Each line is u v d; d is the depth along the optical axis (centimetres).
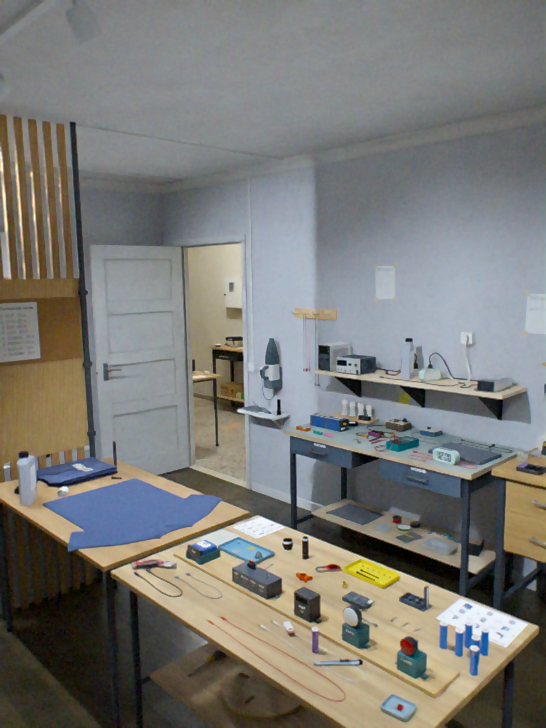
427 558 384.0
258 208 470.4
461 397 363.4
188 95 280.3
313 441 373.8
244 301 491.9
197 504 274.1
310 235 435.1
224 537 238.9
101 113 308.3
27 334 319.4
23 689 267.4
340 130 353.1
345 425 384.9
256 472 506.8
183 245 543.6
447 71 252.9
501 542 293.9
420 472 320.1
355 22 202.2
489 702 254.5
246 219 481.5
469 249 349.4
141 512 265.8
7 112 303.6
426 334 375.8
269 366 465.2
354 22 202.2
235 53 228.5
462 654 163.1
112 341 512.5
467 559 309.6
